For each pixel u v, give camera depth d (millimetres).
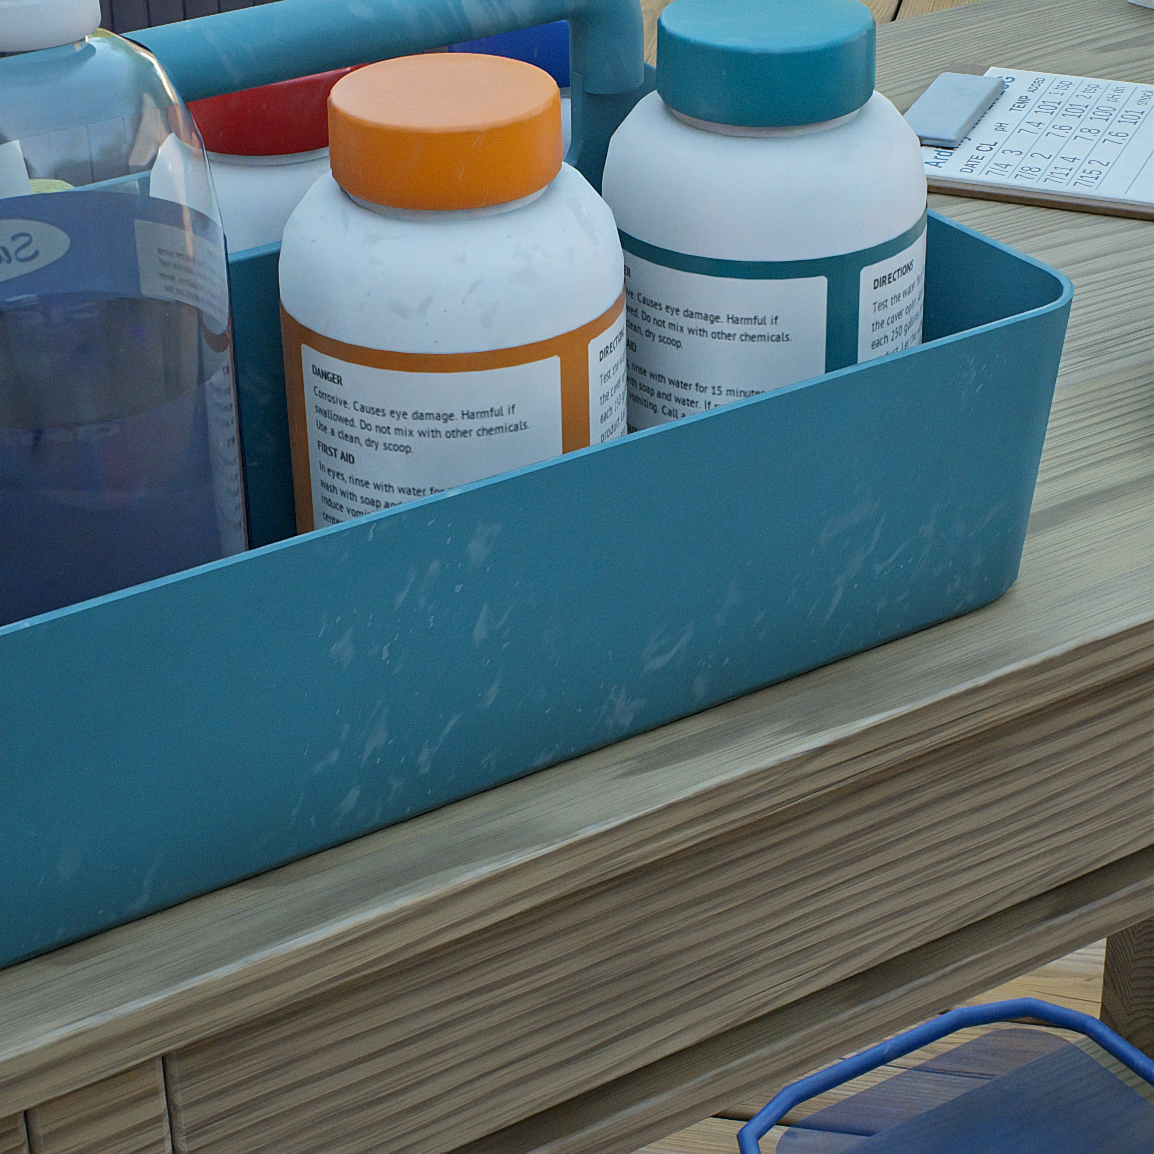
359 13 758
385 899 712
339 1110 757
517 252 704
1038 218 1107
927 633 824
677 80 759
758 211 748
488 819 743
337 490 737
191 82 736
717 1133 1930
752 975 828
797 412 747
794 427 749
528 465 704
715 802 760
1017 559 833
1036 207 1118
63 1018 672
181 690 674
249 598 672
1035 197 1116
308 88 806
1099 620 829
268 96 803
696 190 752
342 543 680
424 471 721
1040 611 834
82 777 670
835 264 757
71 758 665
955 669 806
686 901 799
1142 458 922
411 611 703
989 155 1153
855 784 819
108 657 657
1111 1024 1691
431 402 711
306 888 717
